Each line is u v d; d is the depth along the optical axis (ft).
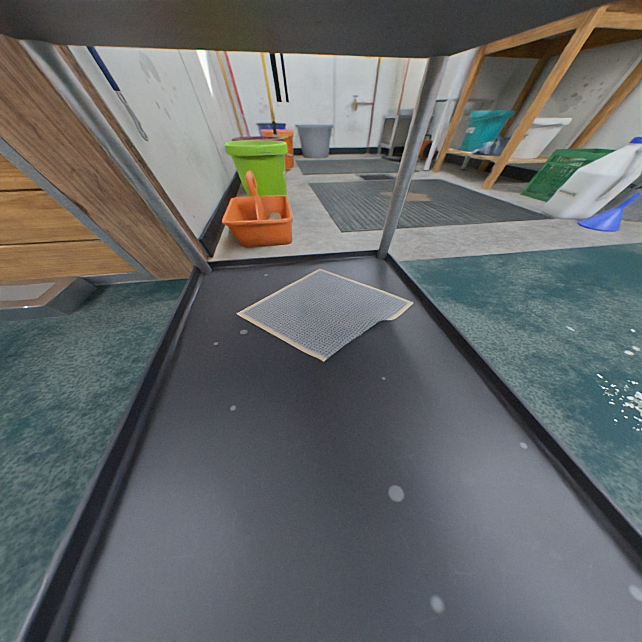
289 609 0.474
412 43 0.632
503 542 0.550
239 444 0.712
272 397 0.832
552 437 0.674
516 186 5.266
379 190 4.849
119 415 1.210
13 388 1.328
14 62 0.959
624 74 3.806
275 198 3.192
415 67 6.812
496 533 0.561
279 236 2.675
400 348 1.010
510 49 4.552
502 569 0.517
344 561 0.525
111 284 2.151
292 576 0.508
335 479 0.644
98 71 1.360
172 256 1.983
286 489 0.627
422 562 0.525
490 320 1.786
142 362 1.470
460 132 7.306
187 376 0.898
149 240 1.809
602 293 2.065
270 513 0.589
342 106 8.275
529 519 0.581
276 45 0.654
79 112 0.750
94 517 0.566
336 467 0.666
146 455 0.688
